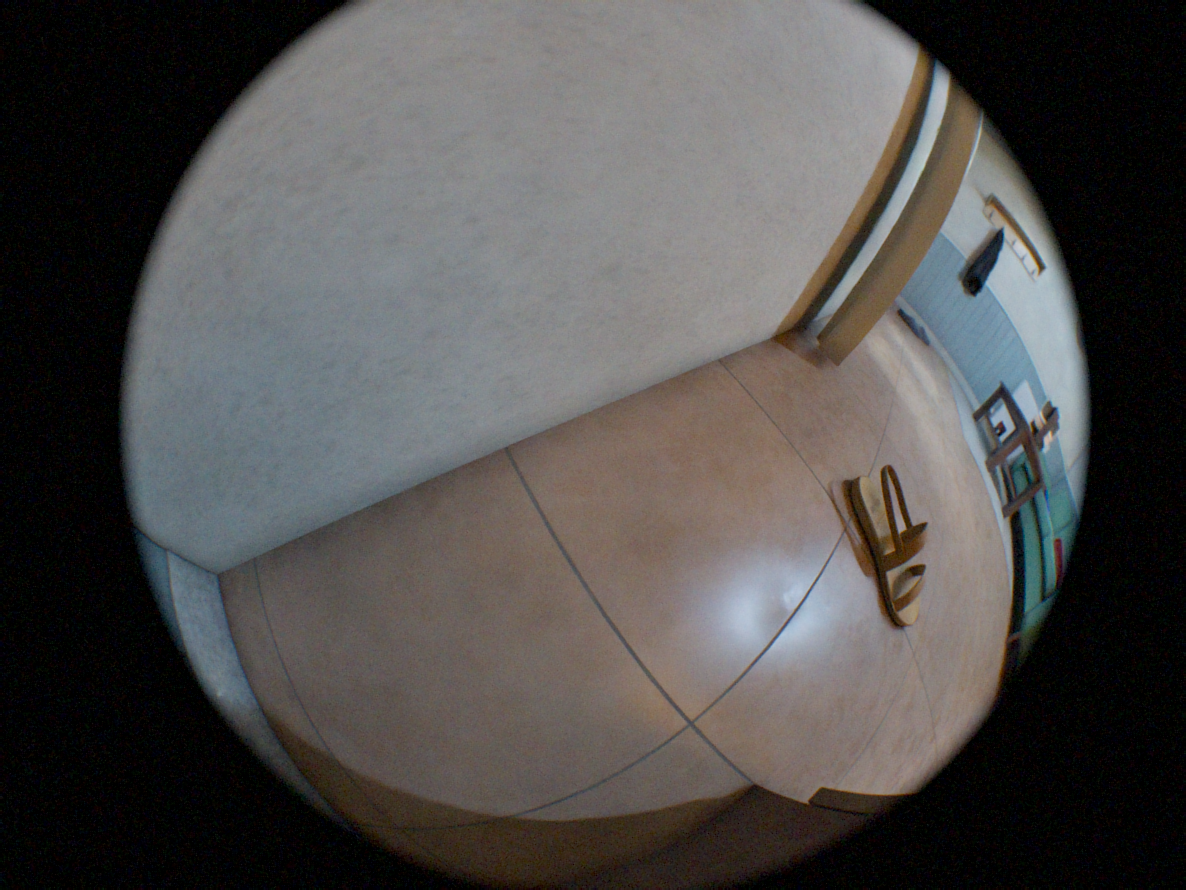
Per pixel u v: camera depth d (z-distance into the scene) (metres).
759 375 0.404
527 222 0.115
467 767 0.096
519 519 0.226
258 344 0.064
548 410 0.254
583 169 0.105
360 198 0.062
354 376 0.116
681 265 0.198
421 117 0.052
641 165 0.116
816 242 0.282
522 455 0.258
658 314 0.233
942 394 0.826
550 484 0.249
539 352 0.191
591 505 0.247
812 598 0.227
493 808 0.072
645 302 0.212
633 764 0.122
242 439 0.077
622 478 0.267
